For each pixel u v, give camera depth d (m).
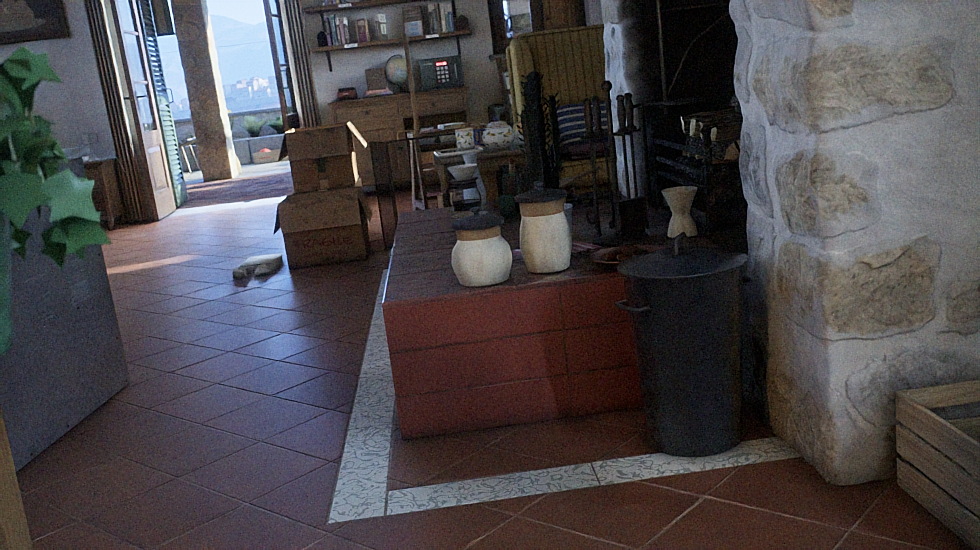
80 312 2.946
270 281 4.726
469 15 7.942
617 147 3.675
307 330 3.659
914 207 1.791
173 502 2.210
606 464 2.133
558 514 1.925
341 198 4.915
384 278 4.464
